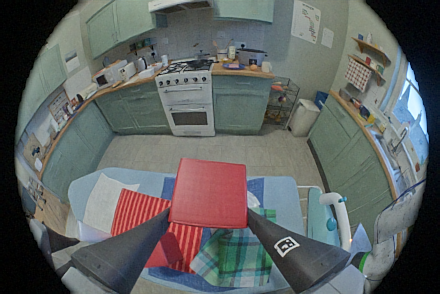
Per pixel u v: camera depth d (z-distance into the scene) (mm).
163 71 1176
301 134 1693
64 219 667
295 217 307
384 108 523
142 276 185
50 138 577
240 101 1297
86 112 1052
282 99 1590
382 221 121
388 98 402
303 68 1324
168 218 114
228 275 205
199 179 138
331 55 1010
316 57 1129
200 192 130
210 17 919
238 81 1108
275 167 1423
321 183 1246
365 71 542
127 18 569
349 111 740
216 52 1306
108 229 257
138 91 1158
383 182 349
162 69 1205
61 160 647
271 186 377
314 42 960
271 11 638
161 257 168
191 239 278
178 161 1489
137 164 1452
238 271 218
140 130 1752
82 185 340
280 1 622
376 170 447
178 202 120
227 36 1127
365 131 568
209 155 1544
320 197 291
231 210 123
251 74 1005
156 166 1440
